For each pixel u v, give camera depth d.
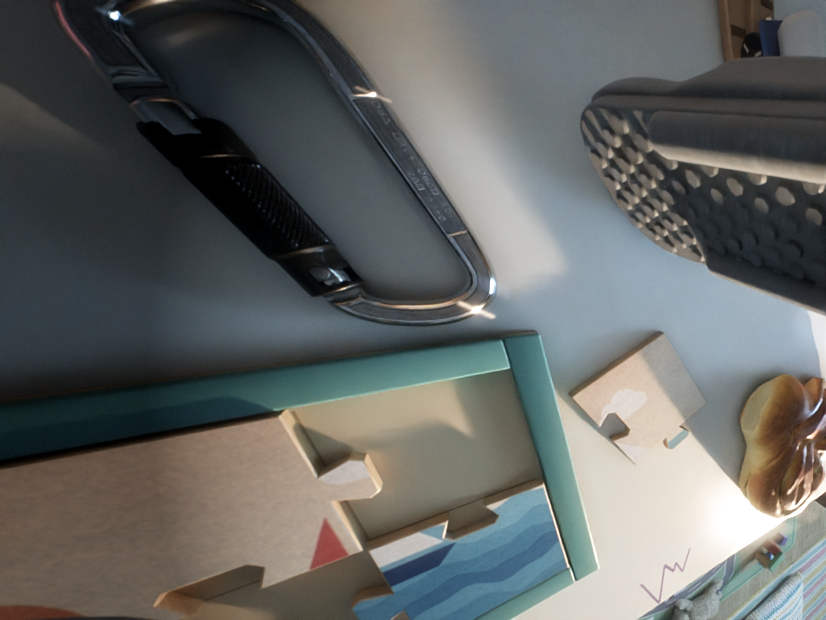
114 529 0.106
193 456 0.112
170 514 0.112
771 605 1.512
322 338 0.130
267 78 0.108
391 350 0.142
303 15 0.104
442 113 0.135
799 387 0.305
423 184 0.130
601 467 0.224
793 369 0.336
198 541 0.117
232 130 0.102
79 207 0.095
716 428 0.286
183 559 0.116
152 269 0.104
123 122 0.096
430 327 0.150
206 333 0.114
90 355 0.102
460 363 0.153
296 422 0.129
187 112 0.095
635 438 0.227
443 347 0.148
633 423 0.223
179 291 0.108
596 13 0.159
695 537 0.306
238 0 0.097
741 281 0.059
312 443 0.133
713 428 0.284
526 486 0.188
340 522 0.139
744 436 0.299
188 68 0.100
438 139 0.137
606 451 0.224
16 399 0.095
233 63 0.104
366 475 0.141
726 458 0.305
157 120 0.092
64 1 0.081
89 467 0.100
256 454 0.120
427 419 0.155
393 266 0.138
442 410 0.158
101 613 0.108
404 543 0.156
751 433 0.288
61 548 0.101
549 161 0.162
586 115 0.052
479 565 0.180
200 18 0.099
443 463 0.163
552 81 0.155
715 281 0.245
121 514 0.106
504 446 0.179
